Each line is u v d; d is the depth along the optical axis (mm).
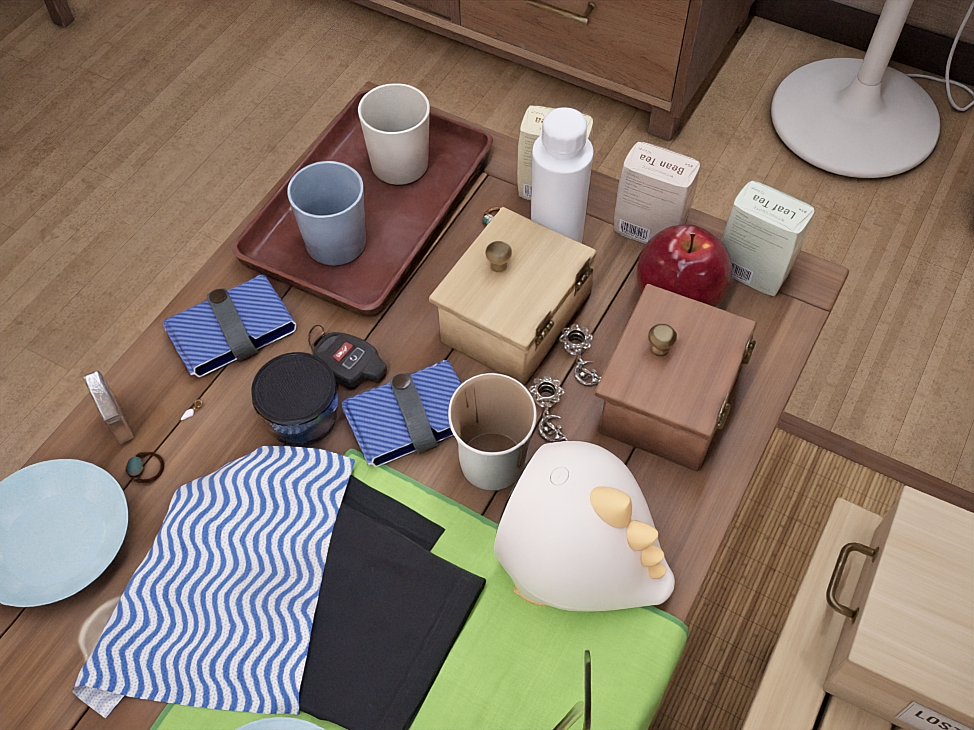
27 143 2046
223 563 776
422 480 830
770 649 1494
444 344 901
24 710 736
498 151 1024
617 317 915
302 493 798
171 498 823
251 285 913
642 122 2066
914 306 1818
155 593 770
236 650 744
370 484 827
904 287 1840
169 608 767
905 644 955
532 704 734
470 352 885
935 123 2019
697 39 1830
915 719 985
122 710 736
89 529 805
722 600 1534
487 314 845
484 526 807
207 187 1982
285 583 766
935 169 1990
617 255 952
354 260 945
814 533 1590
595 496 703
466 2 2012
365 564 773
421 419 831
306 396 821
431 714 731
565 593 721
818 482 1637
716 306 920
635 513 726
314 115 2084
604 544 708
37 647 760
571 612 769
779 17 2207
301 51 2186
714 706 1452
